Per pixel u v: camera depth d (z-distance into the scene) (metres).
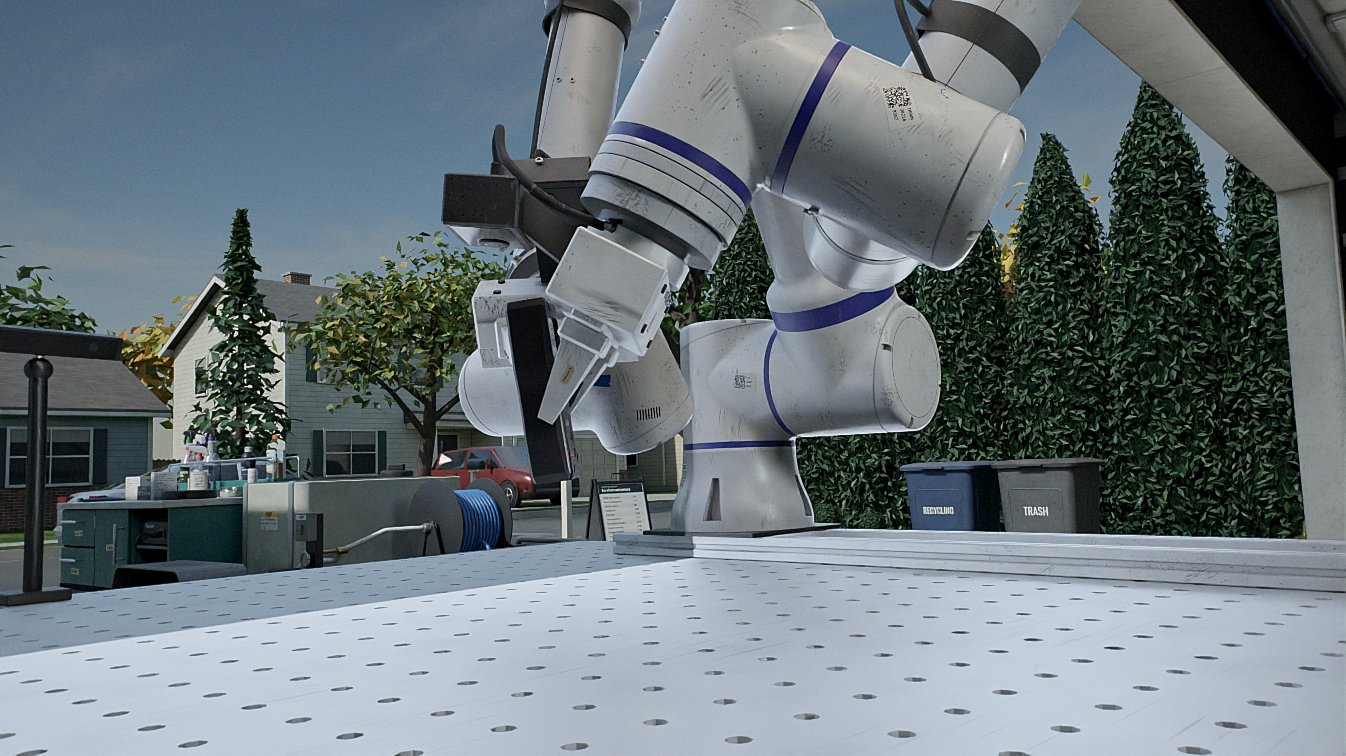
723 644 0.668
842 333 1.178
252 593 1.097
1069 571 0.982
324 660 0.665
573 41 1.086
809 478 9.777
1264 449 7.228
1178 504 7.511
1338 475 4.331
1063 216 8.456
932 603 0.830
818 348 1.194
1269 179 4.305
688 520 1.315
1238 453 7.478
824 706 0.488
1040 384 8.313
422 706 0.519
